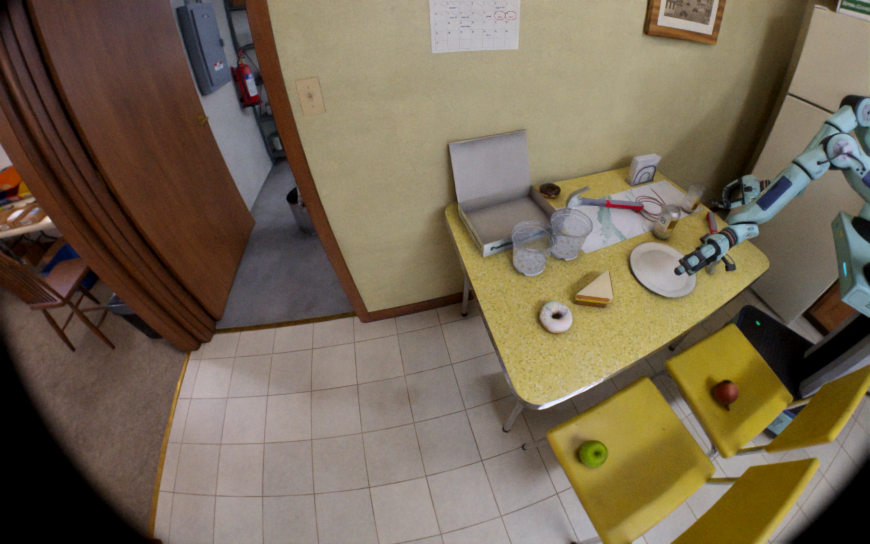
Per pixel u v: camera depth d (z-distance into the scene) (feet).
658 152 4.553
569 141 3.802
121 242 2.569
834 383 1.350
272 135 9.075
